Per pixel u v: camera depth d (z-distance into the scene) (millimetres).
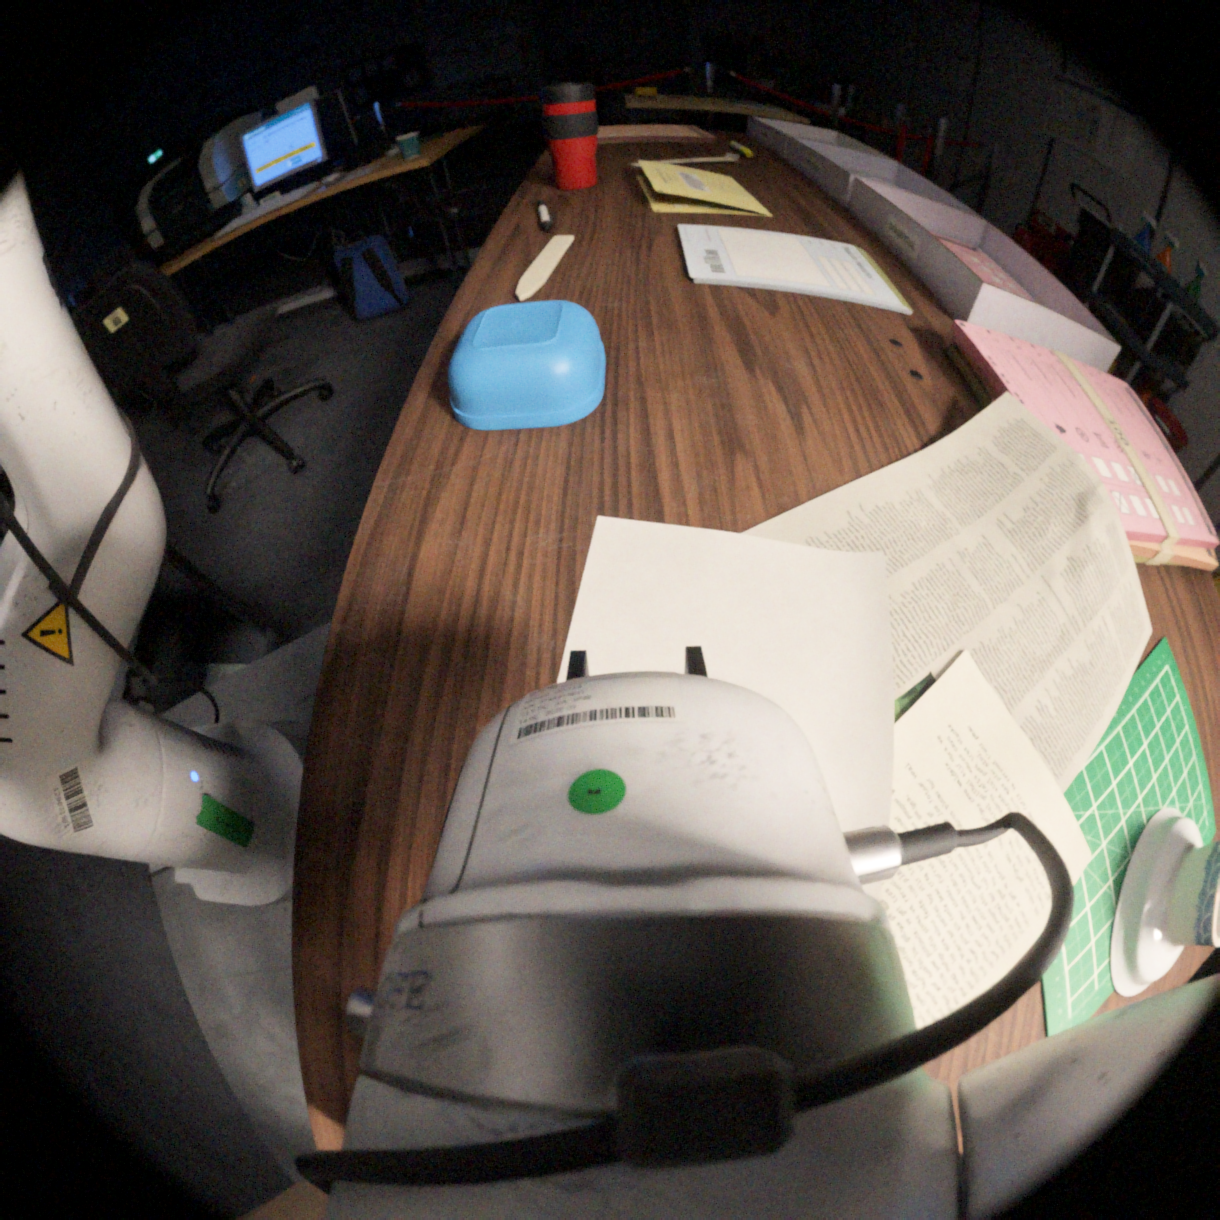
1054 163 1043
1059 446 212
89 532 98
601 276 372
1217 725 145
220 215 1118
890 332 327
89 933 640
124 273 540
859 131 3056
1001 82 930
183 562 610
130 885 756
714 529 241
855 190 451
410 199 2855
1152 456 222
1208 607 190
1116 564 186
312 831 181
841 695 196
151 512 128
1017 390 244
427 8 2398
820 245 401
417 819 184
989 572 219
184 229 1056
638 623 219
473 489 262
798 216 461
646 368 302
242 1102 166
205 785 174
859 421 275
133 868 783
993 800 164
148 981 620
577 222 447
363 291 1630
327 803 187
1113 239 706
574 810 65
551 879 55
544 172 592
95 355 674
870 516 240
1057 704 181
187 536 1294
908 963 140
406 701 209
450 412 294
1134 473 211
